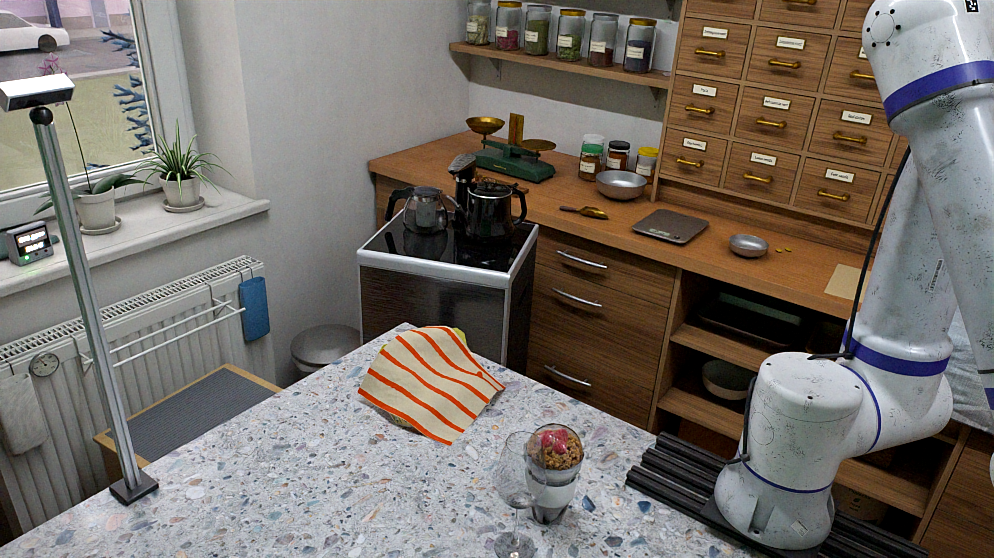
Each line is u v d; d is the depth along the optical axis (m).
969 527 1.814
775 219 2.158
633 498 1.314
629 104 2.576
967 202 0.844
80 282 1.060
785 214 2.135
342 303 2.734
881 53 0.906
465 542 1.200
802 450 1.105
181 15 2.136
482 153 2.578
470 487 1.316
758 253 1.954
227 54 2.074
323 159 2.426
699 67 2.099
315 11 2.210
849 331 1.150
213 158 2.306
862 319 1.166
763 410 1.132
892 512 2.229
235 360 2.202
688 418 2.204
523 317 2.177
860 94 1.879
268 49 2.114
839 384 1.112
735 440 2.280
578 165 2.662
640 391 2.272
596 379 2.361
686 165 2.231
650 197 2.390
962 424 1.780
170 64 2.150
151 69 2.123
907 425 1.155
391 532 1.211
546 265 2.313
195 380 2.014
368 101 2.515
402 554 1.171
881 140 1.888
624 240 2.072
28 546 1.145
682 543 1.224
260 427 1.436
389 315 1.994
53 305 1.826
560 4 2.594
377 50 2.475
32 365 1.673
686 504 1.272
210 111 2.224
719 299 2.346
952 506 1.821
